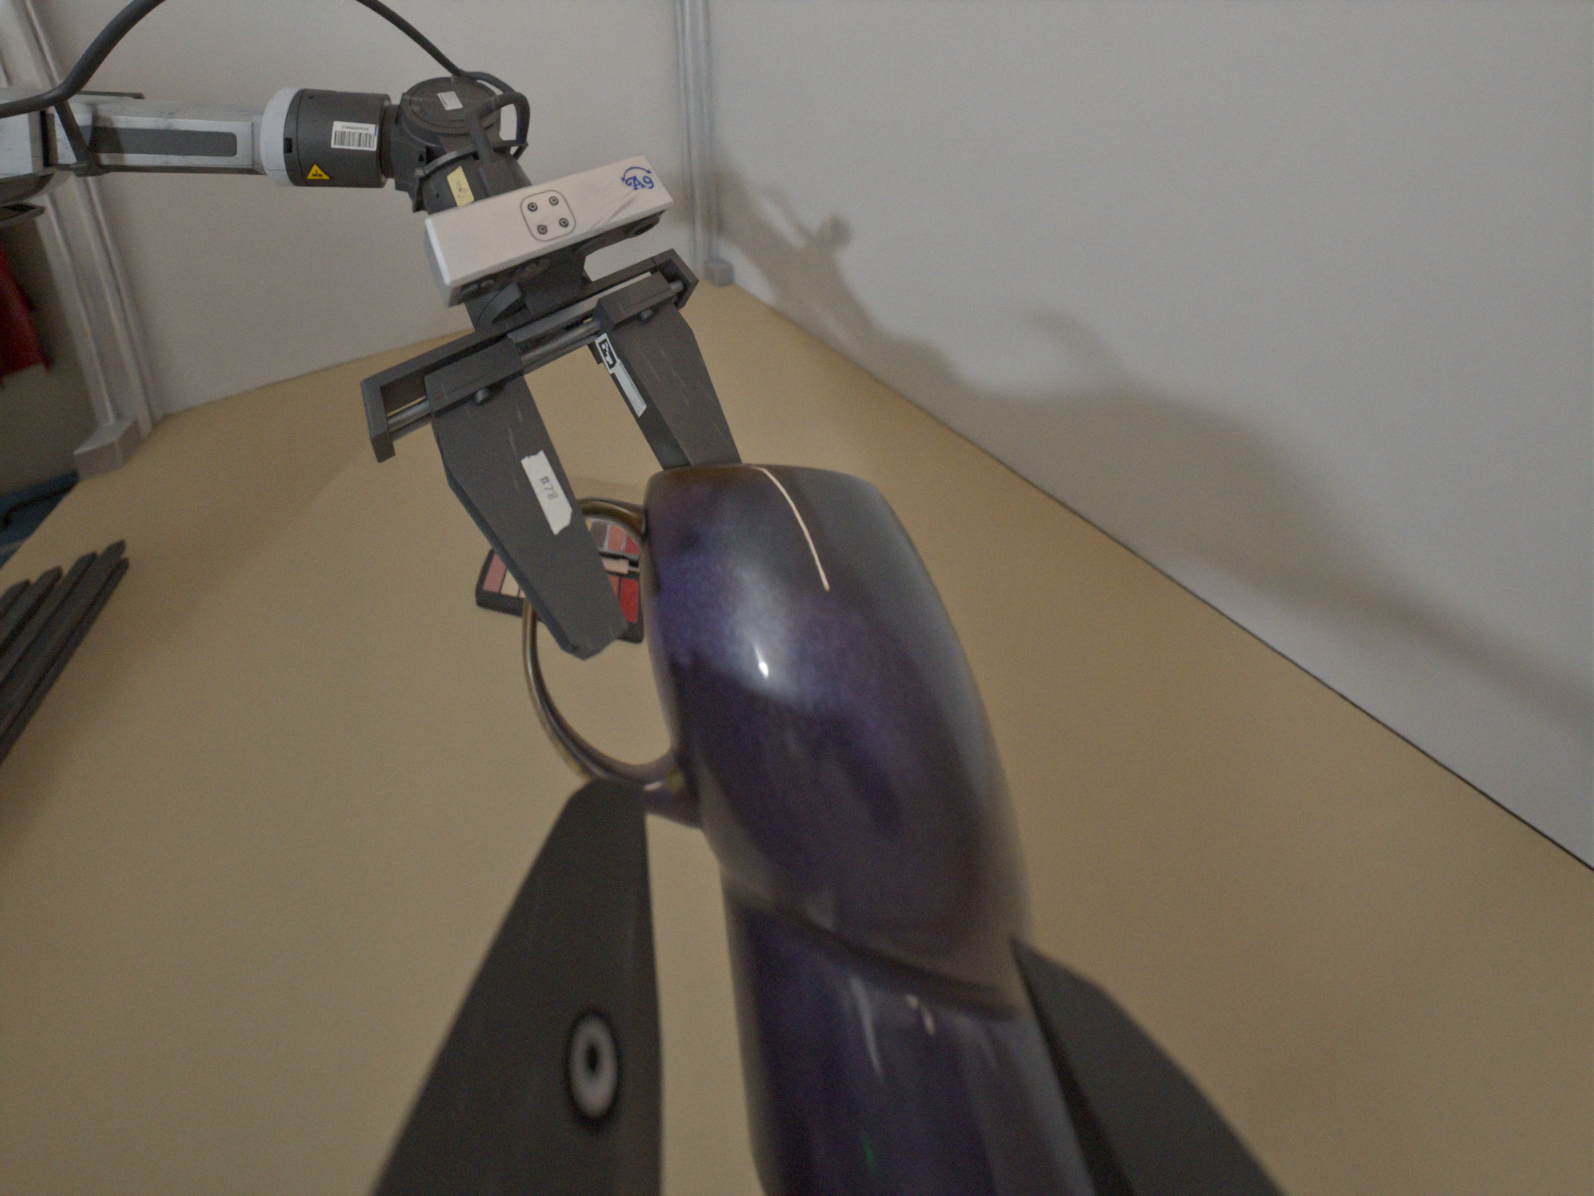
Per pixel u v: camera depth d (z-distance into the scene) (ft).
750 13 2.246
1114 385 1.255
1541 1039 0.857
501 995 0.272
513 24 2.378
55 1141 0.836
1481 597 0.963
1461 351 0.910
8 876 1.040
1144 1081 0.271
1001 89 1.349
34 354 4.588
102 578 1.416
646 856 0.334
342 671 1.184
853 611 0.416
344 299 2.311
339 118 0.823
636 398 0.614
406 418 0.544
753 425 1.720
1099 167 1.199
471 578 1.327
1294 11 0.960
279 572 1.418
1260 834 0.954
